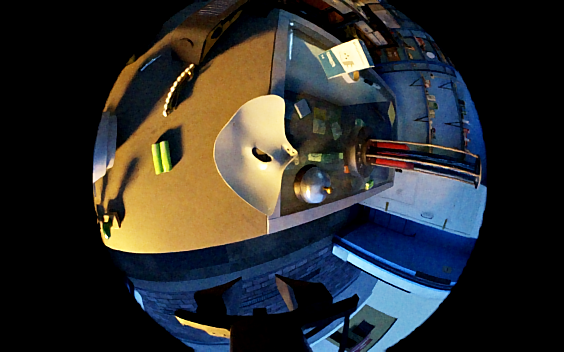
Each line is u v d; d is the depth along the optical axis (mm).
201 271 1044
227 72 195
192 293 979
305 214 349
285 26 226
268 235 1419
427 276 830
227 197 237
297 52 374
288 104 508
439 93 1100
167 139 166
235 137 209
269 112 237
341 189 1994
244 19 172
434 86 1136
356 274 3368
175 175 182
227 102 209
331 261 2267
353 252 1785
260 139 252
